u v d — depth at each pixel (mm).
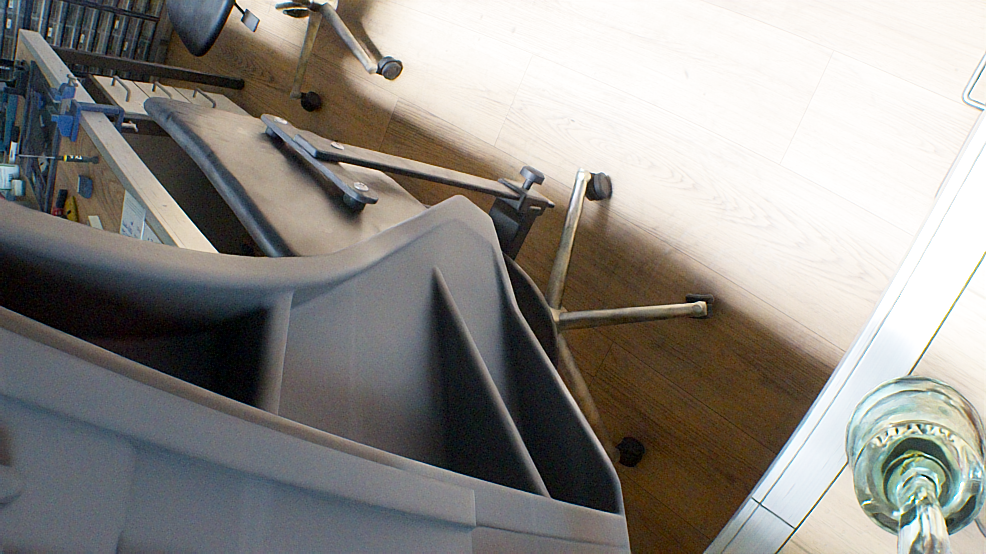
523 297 817
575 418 101
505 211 884
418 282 102
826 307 1022
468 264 120
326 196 518
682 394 1200
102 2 2141
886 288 317
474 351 93
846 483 310
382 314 90
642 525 1259
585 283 1325
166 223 823
